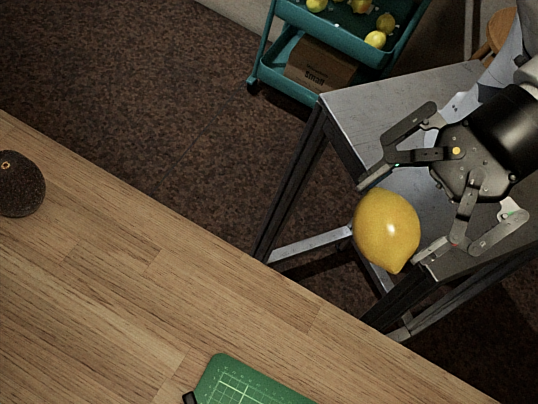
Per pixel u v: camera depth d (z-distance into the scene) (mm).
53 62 1952
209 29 2207
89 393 558
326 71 1870
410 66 2013
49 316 590
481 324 1757
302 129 2032
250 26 2239
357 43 1644
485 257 852
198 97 2008
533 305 1837
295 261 1736
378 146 927
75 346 579
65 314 595
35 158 687
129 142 1841
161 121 1915
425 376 644
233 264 668
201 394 578
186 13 2228
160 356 592
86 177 688
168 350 597
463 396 641
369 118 957
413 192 890
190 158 1859
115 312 607
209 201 1786
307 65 1892
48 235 638
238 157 1903
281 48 2064
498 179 468
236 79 2095
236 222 1766
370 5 1845
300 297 663
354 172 934
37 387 551
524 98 445
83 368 570
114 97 1927
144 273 638
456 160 480
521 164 450
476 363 1682
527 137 441
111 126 1860
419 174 913
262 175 1884
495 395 1640
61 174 683
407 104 995
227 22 2251
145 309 616
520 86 465
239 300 645
